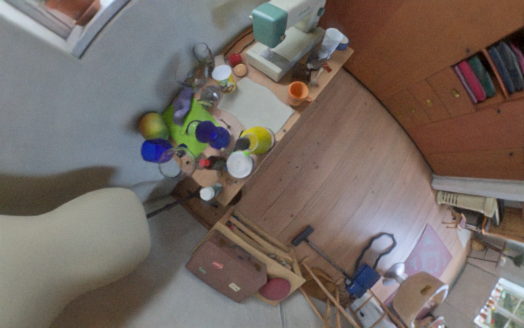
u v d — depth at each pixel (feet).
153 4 0.704
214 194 1.451
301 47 1.632
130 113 1.325
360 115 4.352
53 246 0.356
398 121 4.296
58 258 0.356
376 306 3.164
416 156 4.297
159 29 0.941
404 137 4.329
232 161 1.445
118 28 0.628
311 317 2.776
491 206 1.649
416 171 4.268
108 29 0.567
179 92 1.850
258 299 2.619
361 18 2.368
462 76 1.463
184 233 3.088
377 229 4.163
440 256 4.026
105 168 1.366
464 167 2.565
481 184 2.046
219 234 2.540
